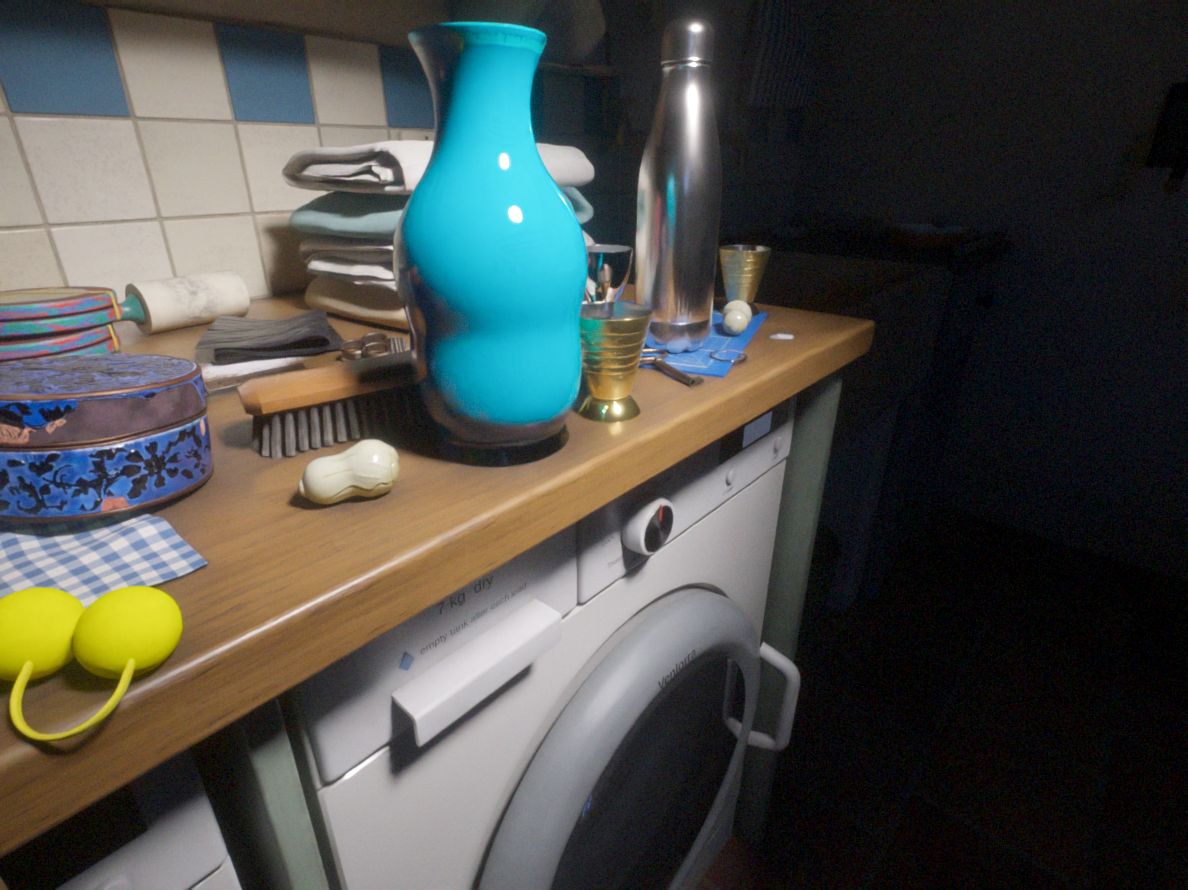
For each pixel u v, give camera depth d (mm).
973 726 1253
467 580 303
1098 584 1620
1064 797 1112
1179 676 1370
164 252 707
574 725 502
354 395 376
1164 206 1338
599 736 501
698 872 948
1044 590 1647
